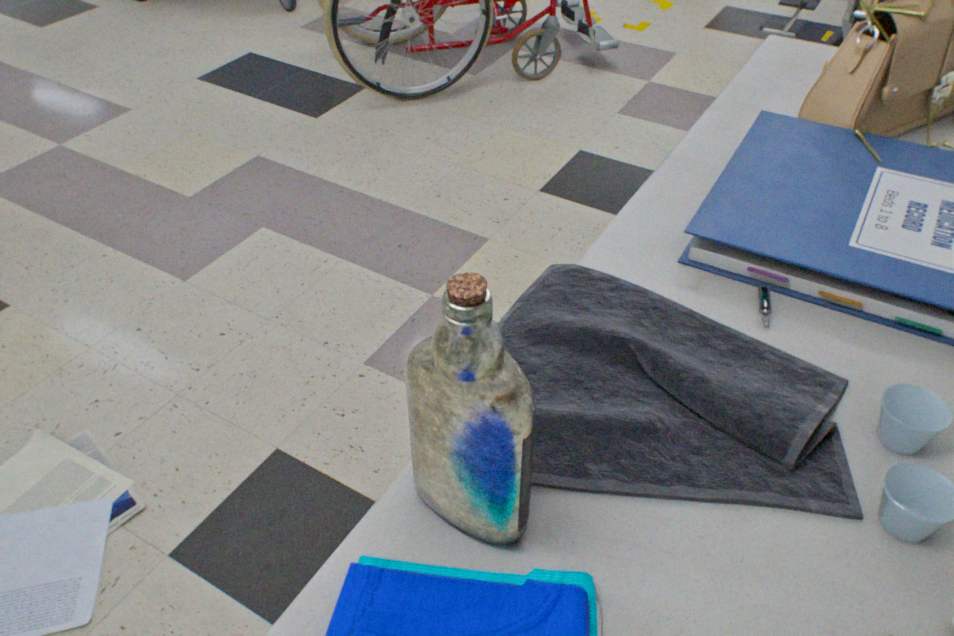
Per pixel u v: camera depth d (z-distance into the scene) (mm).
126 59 3241
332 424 1777
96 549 1543
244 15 3601
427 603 473
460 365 421
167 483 1660
